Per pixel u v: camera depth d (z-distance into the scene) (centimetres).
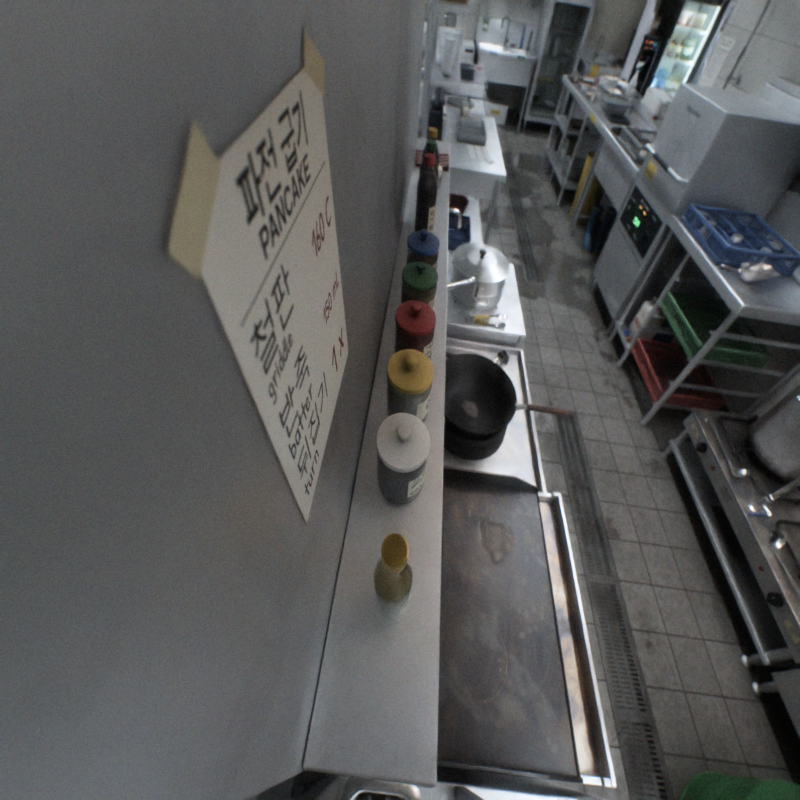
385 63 52.8
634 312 286.2
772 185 216.8
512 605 90.5
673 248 247.1
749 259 205.0
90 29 8.6
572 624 93.6
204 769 17.4
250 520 20.2
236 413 17.4
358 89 37.0
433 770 39.8
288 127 20.2
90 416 9.5
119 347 10.2
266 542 22.9
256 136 16.7
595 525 207.3
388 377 60.0
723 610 180.2
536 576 95.3
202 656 16.3
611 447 233.4
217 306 14.7
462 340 164.3
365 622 47.5
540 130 628.0
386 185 66.7
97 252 9.3
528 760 73.6
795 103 209.7
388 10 51.2
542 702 79.5
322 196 27.6
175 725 14.7
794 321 177.7
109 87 9.2
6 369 7.5
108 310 9.8
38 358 8.1
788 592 148.6
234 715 20.4
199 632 15.9
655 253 251.8
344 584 49.9
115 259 9.8
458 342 164.2
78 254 8.8
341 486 48.1
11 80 7.1
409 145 115.8
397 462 50.0
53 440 8.6
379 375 73.6
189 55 12.0
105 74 9.1
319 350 30.7
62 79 8.0
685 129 226.9
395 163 78.8
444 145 157.5
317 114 24.8
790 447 167.1
